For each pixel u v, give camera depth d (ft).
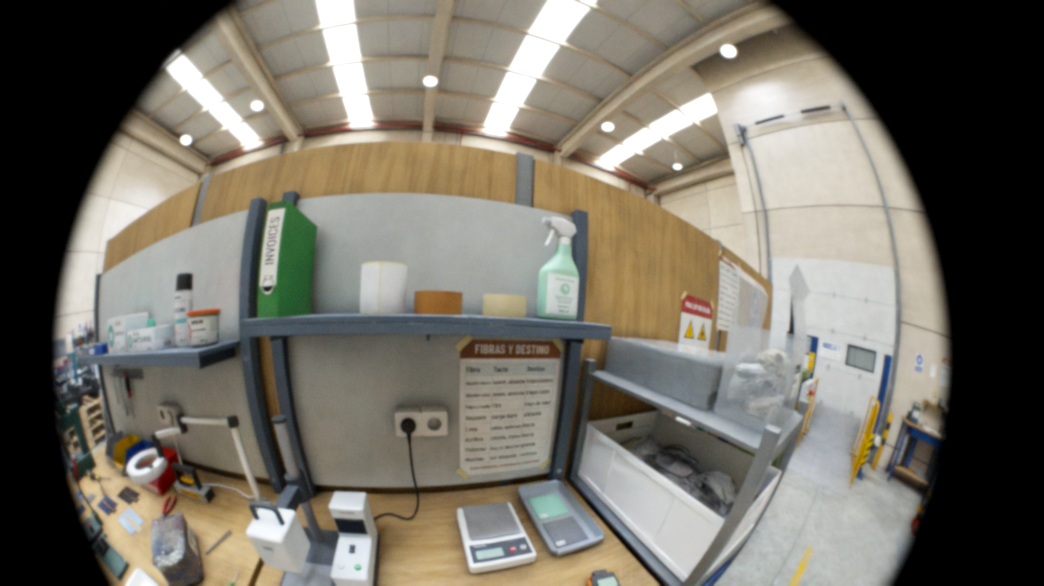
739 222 22.147
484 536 1.776
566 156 29.900
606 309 2.705
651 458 2.822
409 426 2.017
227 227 1.299
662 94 14.491
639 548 1.705
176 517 0.639
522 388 2.463
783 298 9.596
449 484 2.466
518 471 2.663
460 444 2.404
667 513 1.568
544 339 2.433
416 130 25.447
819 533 2.199
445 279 2.074
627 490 2.077
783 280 9.379
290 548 0.867
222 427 1.620
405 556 1.612
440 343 2.171
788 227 8.140
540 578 1.511
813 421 7.126
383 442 2.191
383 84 16.245
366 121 22.117
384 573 1.399
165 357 0.834
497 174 2.090
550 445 2.707
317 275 1.747
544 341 2.433
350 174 1.708
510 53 13.341
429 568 1.537
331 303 1.835
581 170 33.108
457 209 1.969
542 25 9.118
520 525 1.963
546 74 16.206
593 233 2.484
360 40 8.408
